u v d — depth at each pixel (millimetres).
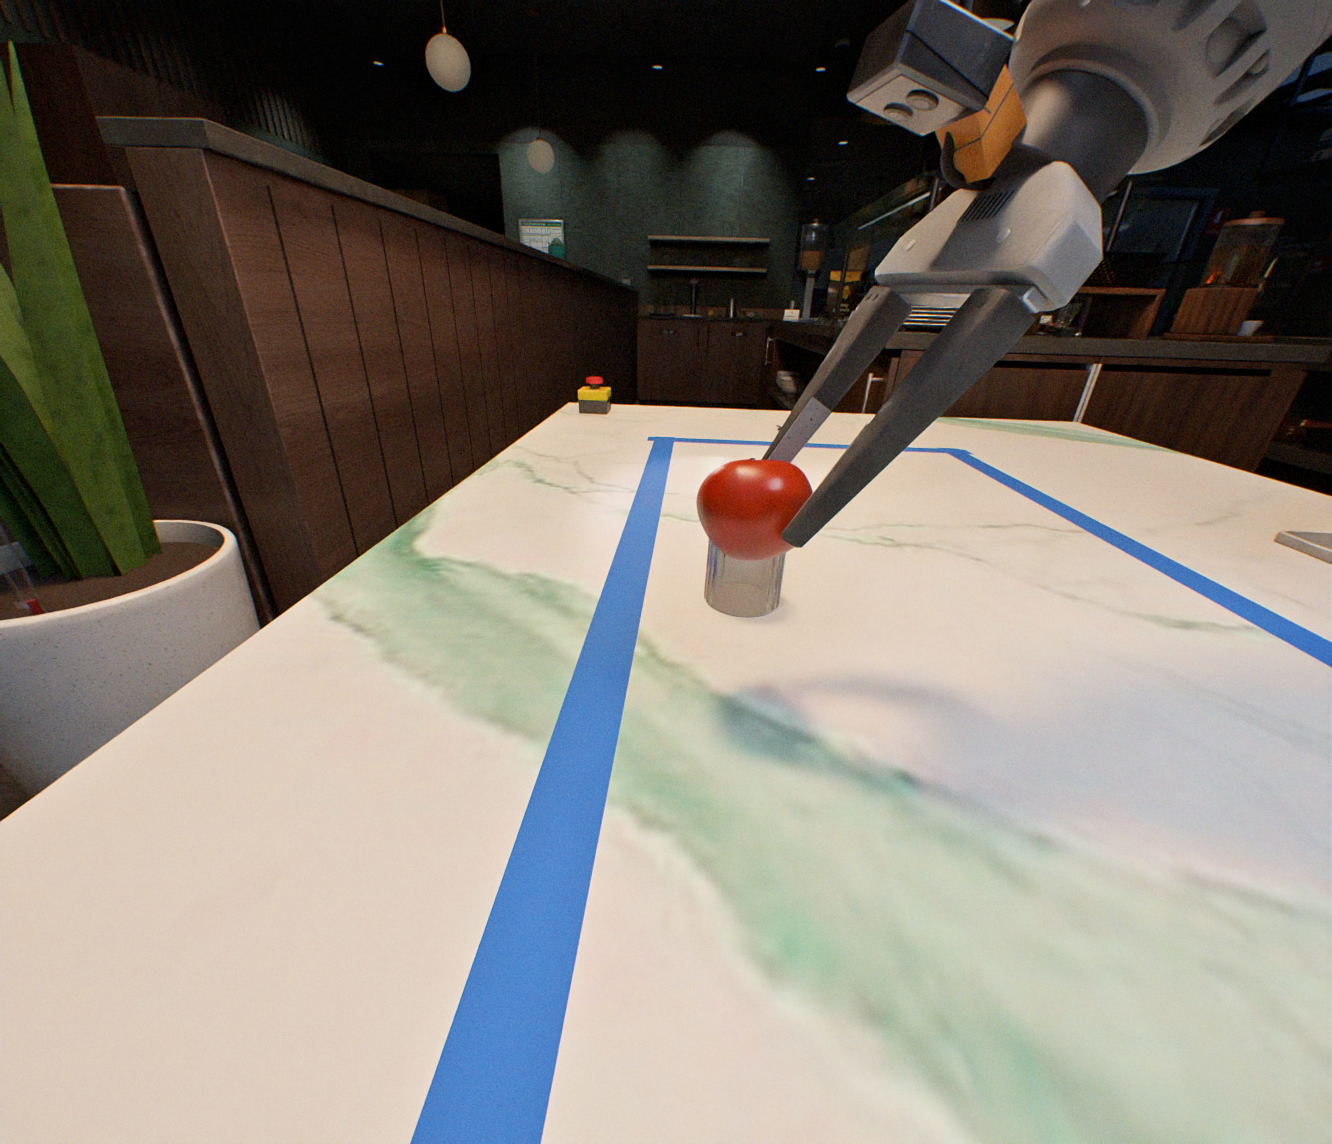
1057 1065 182
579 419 1204
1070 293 204
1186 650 417
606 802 273
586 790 279
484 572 504
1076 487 821
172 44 3578
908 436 237
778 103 4975
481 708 334
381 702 336
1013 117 216
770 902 229
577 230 5515
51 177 2851
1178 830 268
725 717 333
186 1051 178
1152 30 190
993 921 225
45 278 616
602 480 783
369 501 1048
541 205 5437
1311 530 675
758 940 215
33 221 591
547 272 2219
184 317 746
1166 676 385
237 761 290
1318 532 669
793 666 383
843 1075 178
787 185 5246
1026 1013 195
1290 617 469
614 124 5113
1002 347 216
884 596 483
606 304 3745
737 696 351
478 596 462
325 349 900
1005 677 378
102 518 720
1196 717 346
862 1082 176
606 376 3910
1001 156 223
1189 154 224
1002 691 364
